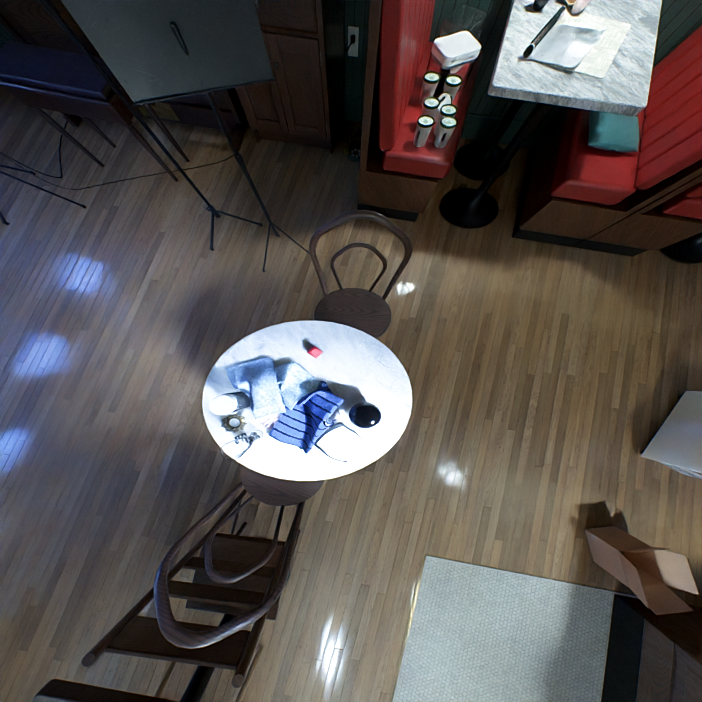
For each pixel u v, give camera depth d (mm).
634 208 1183
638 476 1340
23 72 1114
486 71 1317
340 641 1216
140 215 1573
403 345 1448
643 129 1132
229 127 1646
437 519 1303
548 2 882
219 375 671
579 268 1528
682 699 964
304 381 648
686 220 1204
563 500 1319
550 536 1292
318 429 552
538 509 1312
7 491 1316
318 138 1544
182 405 1390
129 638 500
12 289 1493
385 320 997
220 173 1623
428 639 1218
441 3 1114
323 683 1188
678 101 1020
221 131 1674
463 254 1540
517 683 1191
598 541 1228
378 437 647
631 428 1380
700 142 903
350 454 640
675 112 1018
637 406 1398
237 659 486
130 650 479
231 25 565
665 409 1396
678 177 1023
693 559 1278
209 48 589
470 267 1526
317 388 636
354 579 1258
